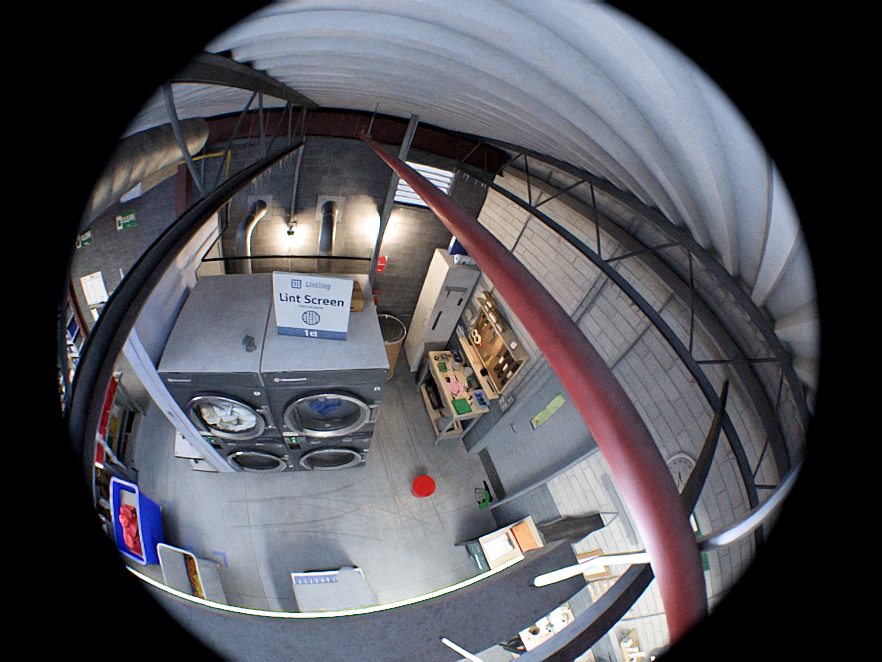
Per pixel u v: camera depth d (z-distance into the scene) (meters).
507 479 3.098
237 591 1.252
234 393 1.413
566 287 2.160
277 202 2.306
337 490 2.746
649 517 0.091
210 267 2.075
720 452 0.844
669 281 1.211
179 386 1.164
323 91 0.737
